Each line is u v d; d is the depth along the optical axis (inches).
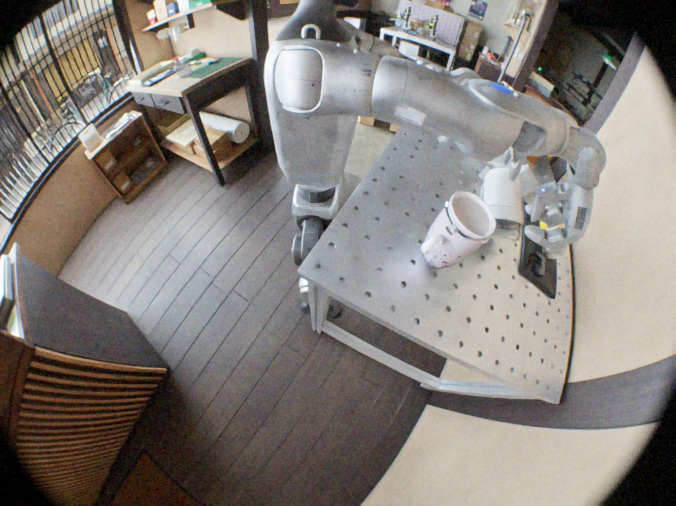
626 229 9.22
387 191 19.60
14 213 20.60
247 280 48.18
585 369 9.68
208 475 26.32
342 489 27.41
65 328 15.97
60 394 11.13
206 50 43.75
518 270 16.36
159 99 39.02
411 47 101.91
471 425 21.33
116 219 54.45
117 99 42.28
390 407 36.57
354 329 44.27
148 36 35.64
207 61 42.71
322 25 8.03
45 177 28.79
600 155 4.57
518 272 16.26
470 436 19.82
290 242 53.16
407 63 5.73
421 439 29.27
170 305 43.97
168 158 67.88
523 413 14.37
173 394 34.43
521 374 11.87
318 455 31.42
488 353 12.97
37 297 13.07
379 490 25.66
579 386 9.23
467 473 14.80
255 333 42.86
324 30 8.06
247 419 34.19
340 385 38.77
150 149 63.66
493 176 15.52
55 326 14.01
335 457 31.29
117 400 22.38
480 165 23.09
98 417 18.12
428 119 6.34
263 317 44.57
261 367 39.65
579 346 11.98
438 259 14.19
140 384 28.03
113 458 20.41
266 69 9.02
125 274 46.17
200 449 29.30
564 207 8.50
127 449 24.42
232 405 35.28
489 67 65.82
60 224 39.53
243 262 50.18
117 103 43.15
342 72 6.21
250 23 33.05
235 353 40.53
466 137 6.23
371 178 20.27
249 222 55.38
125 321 36.90
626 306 7.33
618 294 8.88
